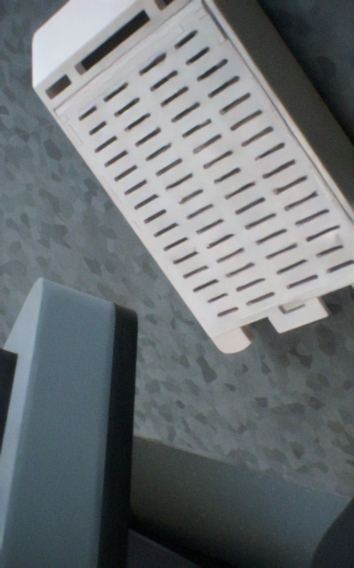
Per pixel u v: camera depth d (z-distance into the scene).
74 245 0.140
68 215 0.138
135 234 0.132
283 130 0.102
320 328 0.122
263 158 0.105
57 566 0.054
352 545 0.086
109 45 0.117
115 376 0.067
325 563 0.089
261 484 1.765
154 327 0.140
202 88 0.105
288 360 0.128
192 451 0.150
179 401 0.145
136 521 2.071
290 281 0.112
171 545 2.027
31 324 0.070
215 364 0.136
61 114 0.119
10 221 0.146
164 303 0.136
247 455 0.143
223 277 0.118
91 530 0.057
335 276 0.108
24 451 0.059
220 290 0.119
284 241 0.109
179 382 0.143
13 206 0.144
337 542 0.088
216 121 0.106
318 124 0.103
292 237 0.108
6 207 0.145
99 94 0.114
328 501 1.684
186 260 0.120
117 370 0.067
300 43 0.102
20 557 0.054
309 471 0.137
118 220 0.132
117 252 0.136
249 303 0.118
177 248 0.120
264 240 0.118
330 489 0.136
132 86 0.110
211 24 0.100
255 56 0.100
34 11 0.122
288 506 1.754
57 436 0.061
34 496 0.057
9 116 0.134
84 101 0.116
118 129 0.115
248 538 1.873
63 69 0.115
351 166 0.104
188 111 0.114
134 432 0.156
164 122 0.110
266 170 0.106
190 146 0.110
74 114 0.118
